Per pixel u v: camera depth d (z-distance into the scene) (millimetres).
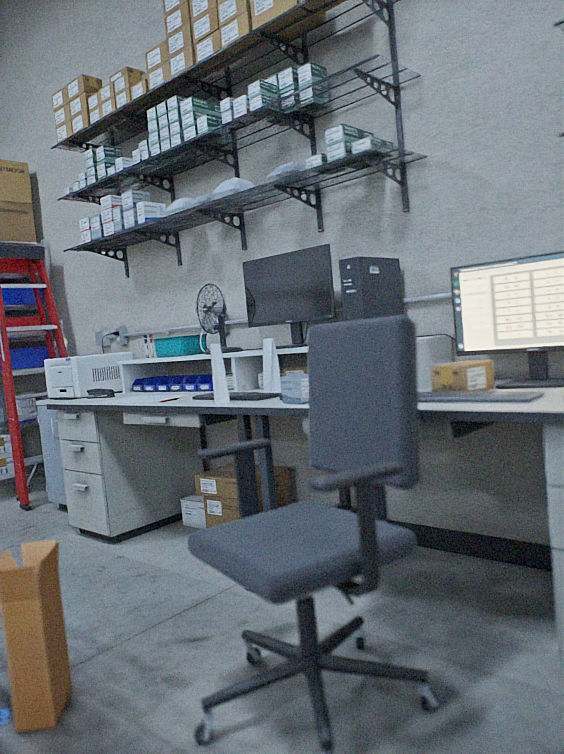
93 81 3574
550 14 2119
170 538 3157
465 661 1774
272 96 2687
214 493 3057
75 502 3300
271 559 1409
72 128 3659
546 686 1622
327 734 1344
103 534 3172
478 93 2316
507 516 2425
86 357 3641
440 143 2439
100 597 2485
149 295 3854
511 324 2105
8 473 4409
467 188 2385
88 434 3127
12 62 4692
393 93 2554
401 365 1522
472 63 2319
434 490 2633
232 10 2689
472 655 1802
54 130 4395
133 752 1514
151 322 3871
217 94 3118
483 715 1528
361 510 1340
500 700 1581
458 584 2289
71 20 4092
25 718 1636
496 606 2090
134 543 3132
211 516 3114
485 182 2335
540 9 2139
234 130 2877
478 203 2362
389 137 2589
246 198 2879
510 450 2386
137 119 3412
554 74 2131
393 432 1546
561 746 1396
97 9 3882
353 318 2407
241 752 1475
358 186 2720
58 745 1569
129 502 3209
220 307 2997
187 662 1914
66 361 3777
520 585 2233
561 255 1988
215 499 3080
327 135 2421
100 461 3090
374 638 1952
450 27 2361
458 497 2560
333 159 2415
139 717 1654
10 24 4646
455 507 2575
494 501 2455
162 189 3529
